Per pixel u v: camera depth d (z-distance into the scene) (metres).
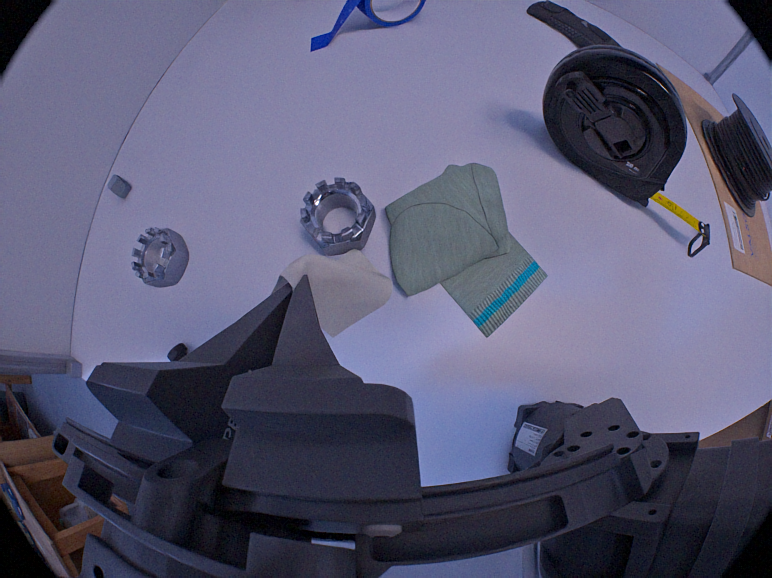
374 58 0.249
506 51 0.252
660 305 0.195
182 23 0.252
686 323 0.190
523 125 0.229
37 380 0.980
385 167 0.222
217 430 0.056
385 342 0.198
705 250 0.203
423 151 0.224
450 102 0.234
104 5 0.092
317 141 0.229
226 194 0.223
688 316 0.191
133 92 0.232
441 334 0.198
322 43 0.258
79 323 0.206
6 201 0.085
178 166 0.233
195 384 0.051
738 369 0.172
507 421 0.185
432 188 0.198
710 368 0.178
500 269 0.202
